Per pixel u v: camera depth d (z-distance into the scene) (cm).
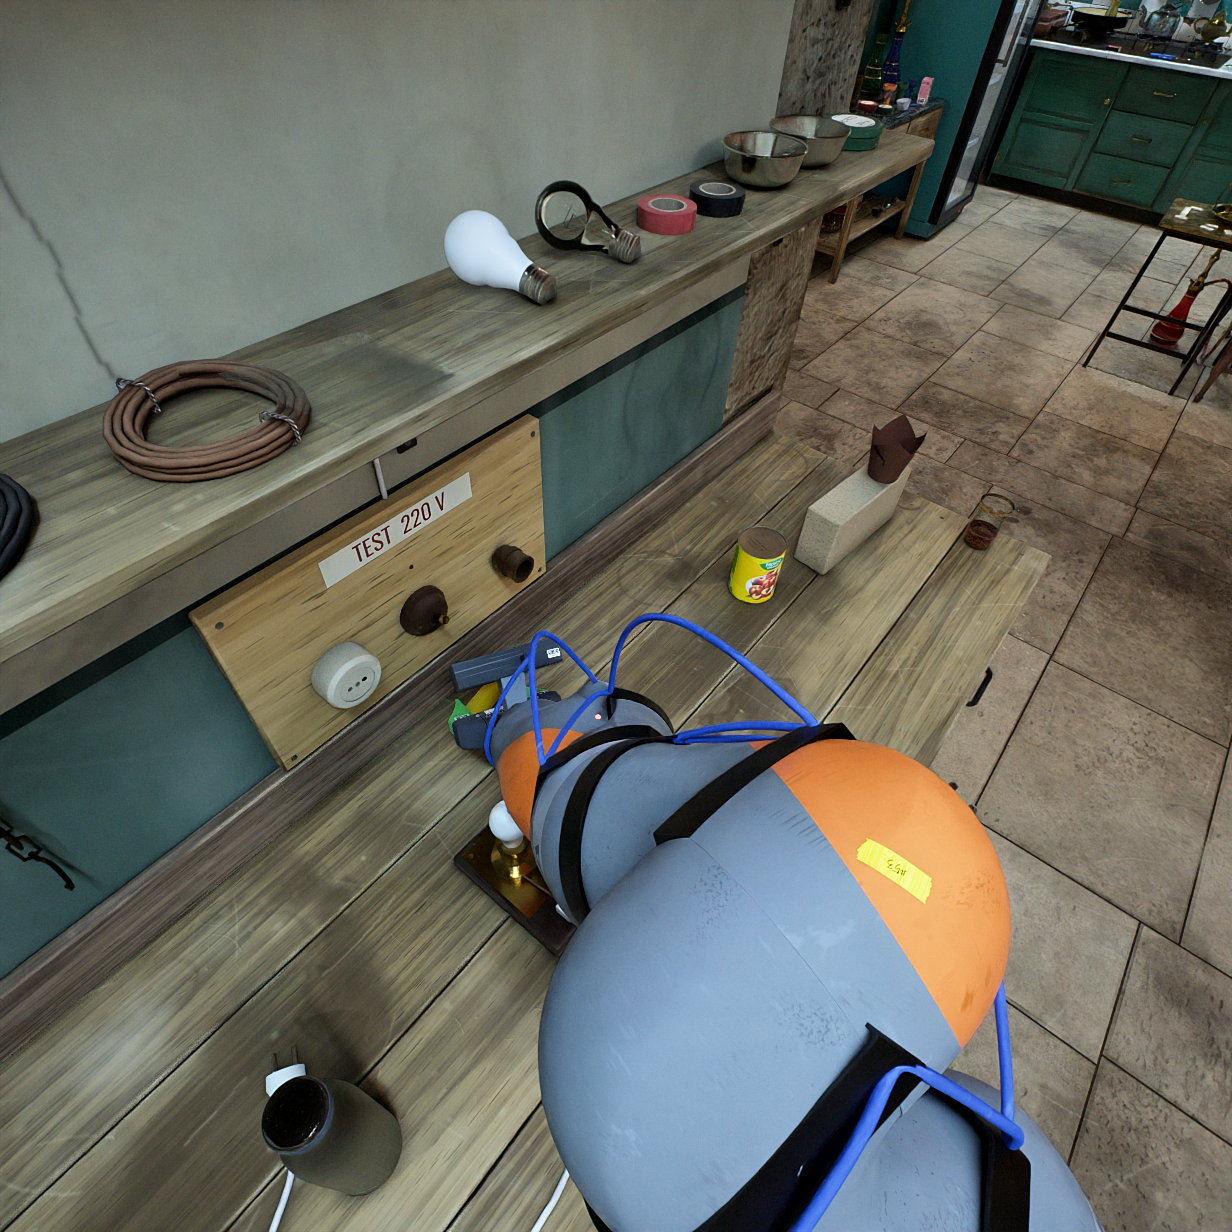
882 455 116.8
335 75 51.9
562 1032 27.1
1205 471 297.1
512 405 85.0
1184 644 231.4
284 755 80.3
